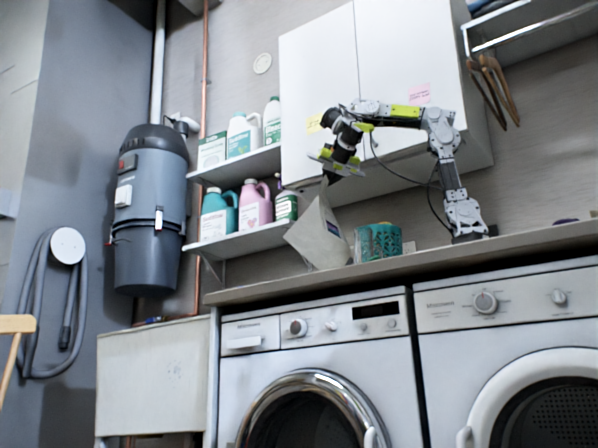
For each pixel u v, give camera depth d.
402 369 1.298
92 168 2.749
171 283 2.499
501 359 1.185
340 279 1.410
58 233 2.410
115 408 1.841
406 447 1.245
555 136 1.895
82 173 2.693
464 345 1.235
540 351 1.129
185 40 3.254
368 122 1.662
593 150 1.816
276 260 2.415
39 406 2.278
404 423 1.262
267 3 2.934
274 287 1.518
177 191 2.618
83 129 2.758
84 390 2.457
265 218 2.326
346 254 1.705
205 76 2.954
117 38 3.102
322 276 1.440
